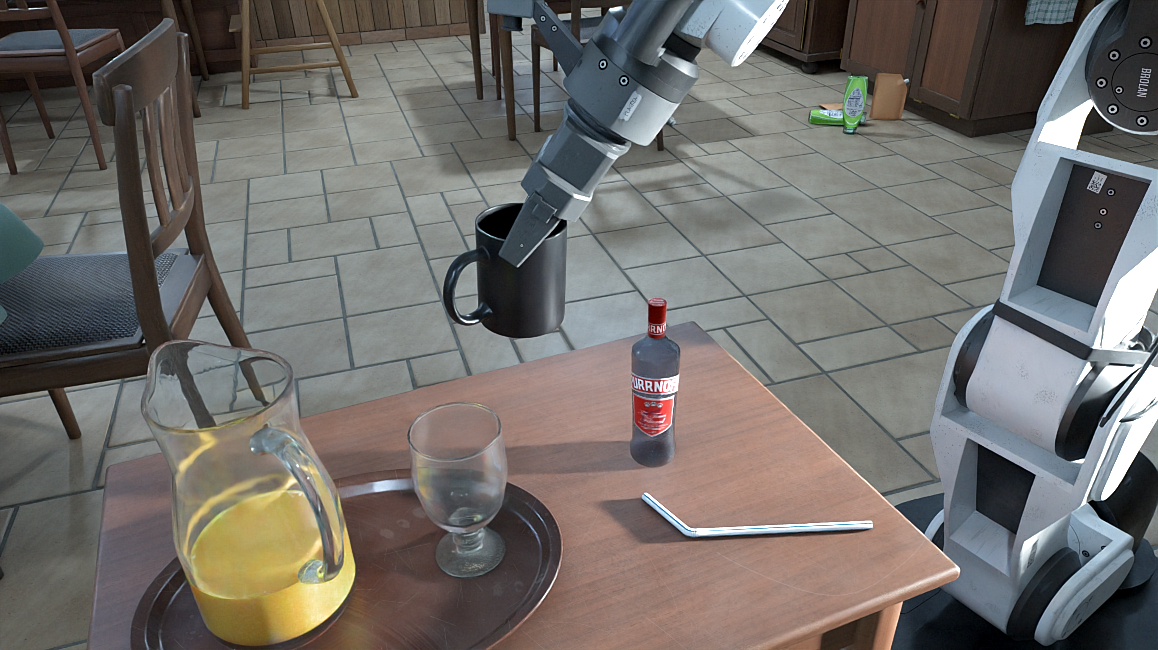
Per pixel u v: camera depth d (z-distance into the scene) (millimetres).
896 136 3530
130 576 628
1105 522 1144
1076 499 898
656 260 2602
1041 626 1064
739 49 607
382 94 4301
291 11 5083
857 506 670
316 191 3172
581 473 712
